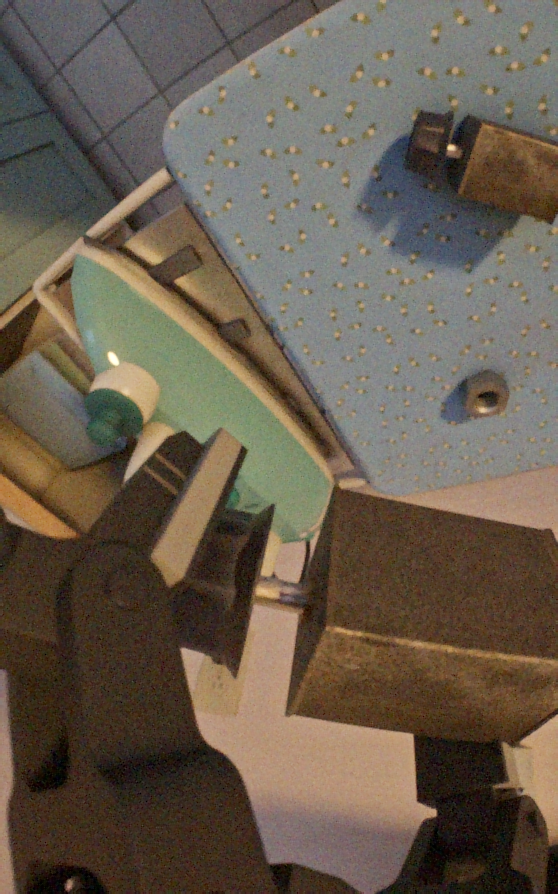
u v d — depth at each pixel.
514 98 0.182
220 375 0.318
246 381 0.336
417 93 0.191
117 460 1.173
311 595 0.084
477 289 0.262
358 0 0.168
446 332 0.288
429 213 0.235
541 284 0.249
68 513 1.109
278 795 0.436
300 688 0.074
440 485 0.402
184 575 0.054
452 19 0.164
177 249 0.291
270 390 0.355
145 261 0.302
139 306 0.287
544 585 0.076
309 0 0.741
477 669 0.065
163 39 0.832
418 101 0.194
